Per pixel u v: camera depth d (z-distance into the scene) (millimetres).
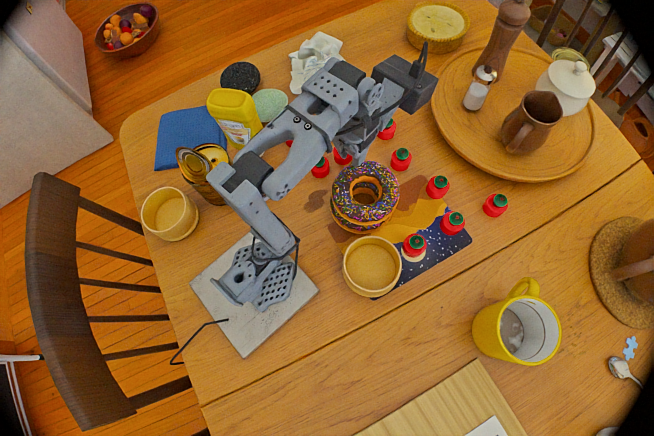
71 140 1468
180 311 513
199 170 493
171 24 1900
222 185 288
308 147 292
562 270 468
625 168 511
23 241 1478
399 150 531
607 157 522
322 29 695
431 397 427
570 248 478
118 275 1355
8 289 1395
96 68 1850
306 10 1797
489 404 414
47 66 1268
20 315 1341
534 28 1542
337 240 523
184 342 495
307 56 658
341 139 385
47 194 486
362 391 445
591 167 519
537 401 411
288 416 443
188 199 539
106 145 1616
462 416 413
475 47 590
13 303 1366
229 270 442
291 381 460
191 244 551
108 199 1497
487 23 656
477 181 534
